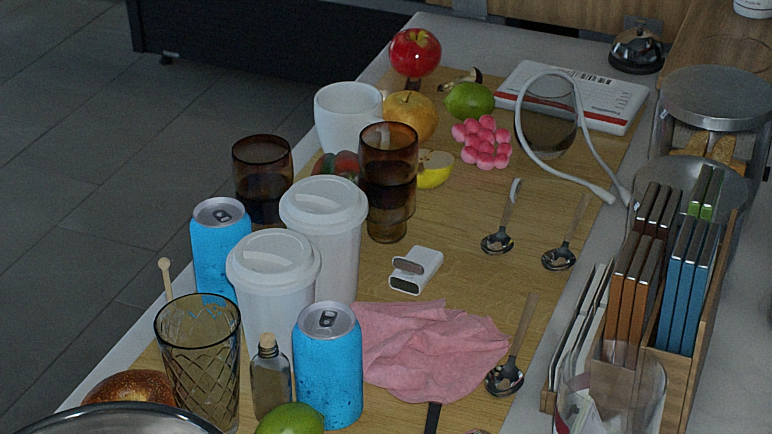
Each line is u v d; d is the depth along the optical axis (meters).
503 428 1.127
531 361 1.206
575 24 1.830
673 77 1.362
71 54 3.694
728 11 1.619
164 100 3.444
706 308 1.025
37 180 3.086
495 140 1.522
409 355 1.199
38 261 2.790
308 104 3.420
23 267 2.771
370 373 1.157
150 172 3.116
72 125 3.325
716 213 1.142
